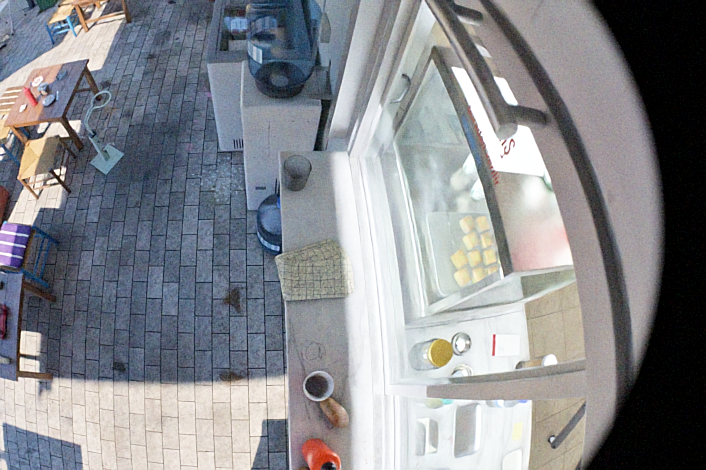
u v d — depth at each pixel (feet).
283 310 6.677
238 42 6.270
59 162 7.897
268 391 6.086
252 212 7.432
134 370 6.141
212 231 7.257
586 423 0.462
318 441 2.749
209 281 6.862
